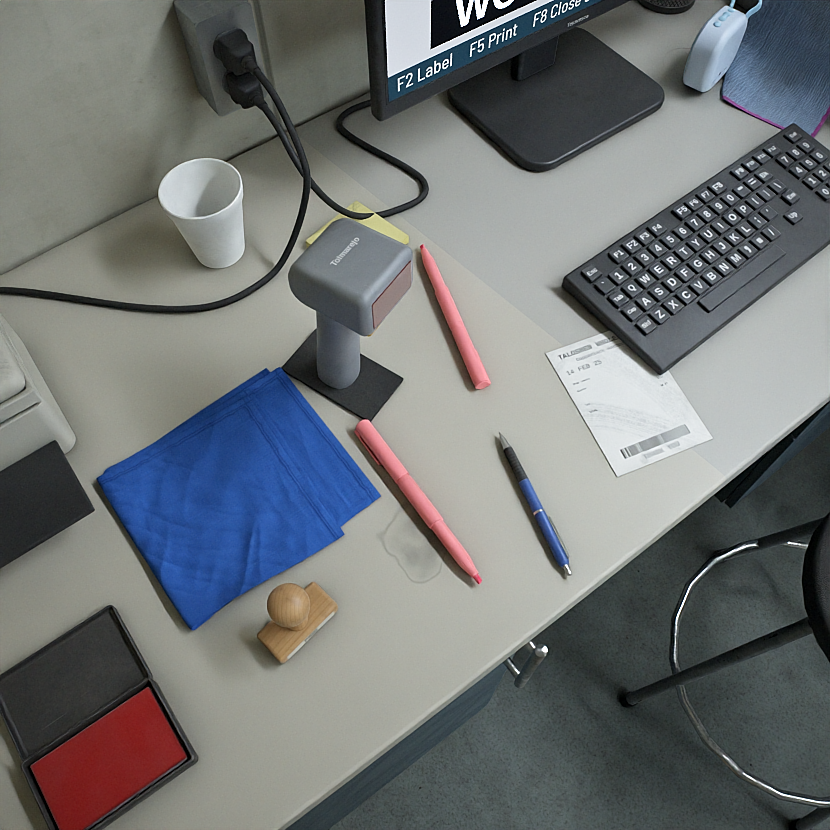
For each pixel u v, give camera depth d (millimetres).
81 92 714
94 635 612
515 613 623
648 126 897
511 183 853
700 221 797
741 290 764
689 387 724
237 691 594
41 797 550
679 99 920
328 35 840
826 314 765
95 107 734
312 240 801
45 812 540
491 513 665
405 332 756
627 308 745
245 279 790
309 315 767
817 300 773
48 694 590
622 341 746
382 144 884
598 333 755
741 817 1351
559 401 718
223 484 674
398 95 739
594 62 934
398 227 822
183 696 593
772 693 1454
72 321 766
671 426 703
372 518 663
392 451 694
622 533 655
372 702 590
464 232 818
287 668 603
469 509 667
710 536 1609
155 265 800
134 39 708
